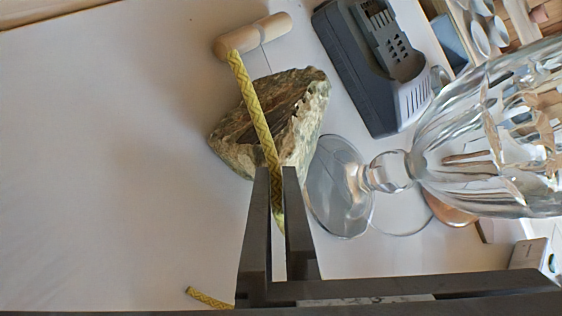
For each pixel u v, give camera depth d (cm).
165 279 19.7
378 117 32.4
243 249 7.7
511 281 7.2
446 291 7.0
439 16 204.4
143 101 21.3
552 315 5.5
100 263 17.9
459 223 36.6
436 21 216.8
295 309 6.0
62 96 18.6
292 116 19.5
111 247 18.4
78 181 18.2
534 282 7.1
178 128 22.3
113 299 17.9
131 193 19.7
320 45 32.4
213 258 21.7
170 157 21.5
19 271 15.8
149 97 21.6
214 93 24.4
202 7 25.5
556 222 307.4
